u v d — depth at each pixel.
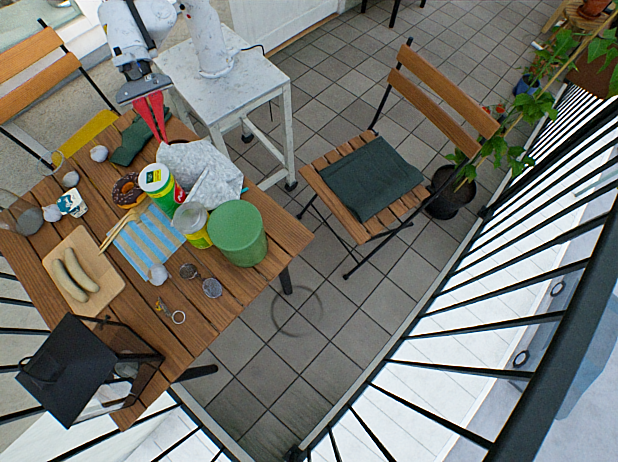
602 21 1.732
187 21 0.736
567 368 0.342
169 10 0.555
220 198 0.697
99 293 0.648
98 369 0.415
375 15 2.185
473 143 0.850
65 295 0.642
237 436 1.159
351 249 1.473
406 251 1.476
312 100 1.811
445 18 2.221
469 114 0.813
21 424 2.357
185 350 0.620
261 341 1.308
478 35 2.158
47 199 0.742
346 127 1.739
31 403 2.276
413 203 1.060
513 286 0.641
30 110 1.047
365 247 1.478
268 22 1.767
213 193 0.688
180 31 1.334
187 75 0.911
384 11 2.213
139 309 0.647
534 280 0.573
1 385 1.866
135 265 0.683
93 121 1.143
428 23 2.179
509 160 1.118
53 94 1.076
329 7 2.055
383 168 1.101
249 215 0.592
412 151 1.693
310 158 1.653
